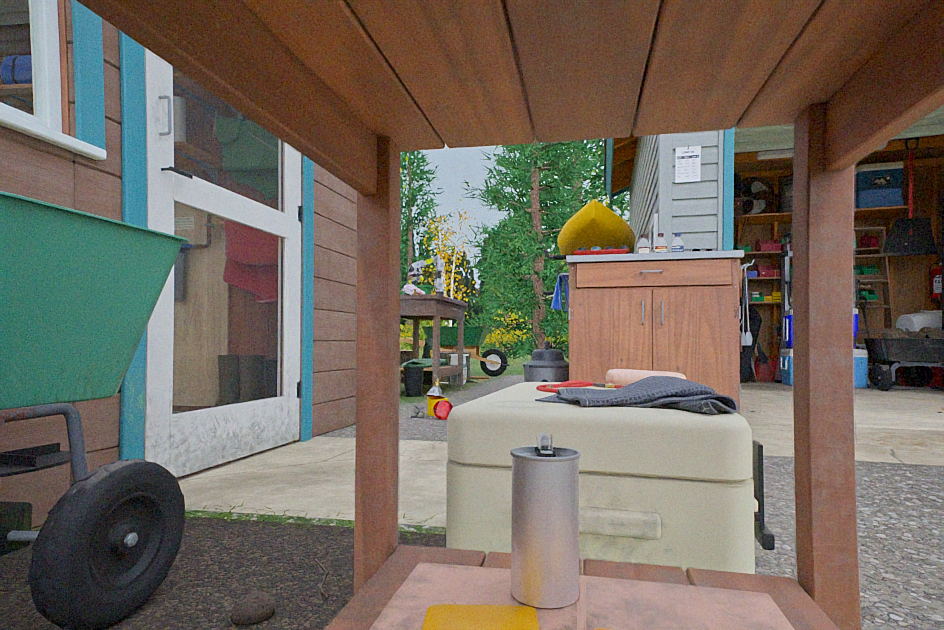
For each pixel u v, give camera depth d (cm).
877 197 640.0
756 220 689.9
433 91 44.5
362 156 50.4
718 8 33.9
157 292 105.1
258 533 129.2
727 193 326.8
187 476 184.7
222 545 122.0
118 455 156.9
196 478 181.8
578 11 34.0
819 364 46.7
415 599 44.3
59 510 81.8
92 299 92.4
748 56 39.4
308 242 250.4
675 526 61.0
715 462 60.1
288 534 128.3
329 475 184.6
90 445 148.8
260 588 100.7
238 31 32.8
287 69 37.9
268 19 35.1
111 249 93.4
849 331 46.4
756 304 694.2
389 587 46.6
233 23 32.3
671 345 277.3
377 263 53.9
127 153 157.9
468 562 51.8
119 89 157.9
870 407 403.6
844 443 46.3
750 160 662.8
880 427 305.8
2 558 118.5
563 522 43.0
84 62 146.5
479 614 41.4
